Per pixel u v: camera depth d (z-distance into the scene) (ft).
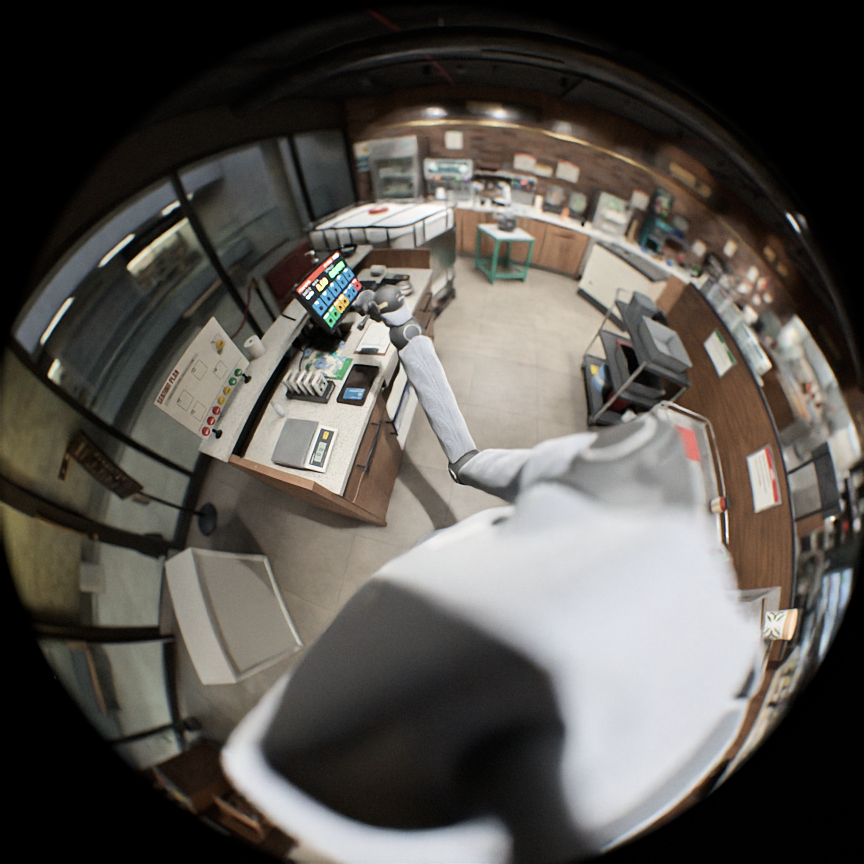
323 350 3.595
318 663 0.373
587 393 6.795
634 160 3.576
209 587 2.781
